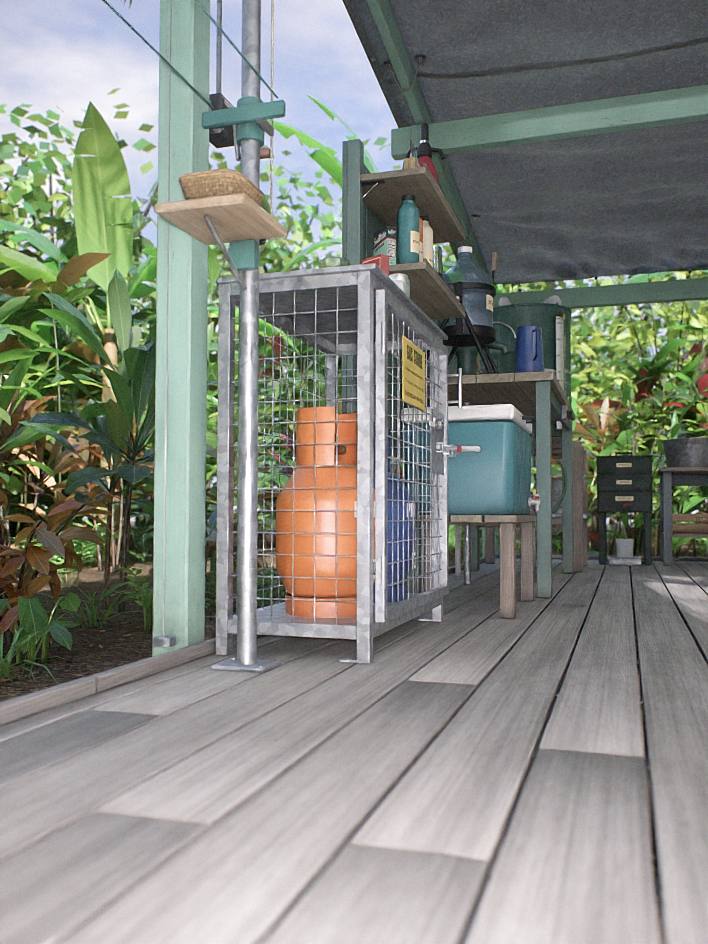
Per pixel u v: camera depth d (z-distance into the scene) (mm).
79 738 1216
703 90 3896
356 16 3713
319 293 2061
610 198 5102
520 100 4199
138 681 1630
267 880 748
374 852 809
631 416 8791
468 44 3851
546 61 3922
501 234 5706
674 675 1704
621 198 5095
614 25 3637
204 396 1970
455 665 1809
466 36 3811
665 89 4072
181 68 1938
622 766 1088
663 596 3343
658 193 5024
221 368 1966
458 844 830
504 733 1251
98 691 1521
